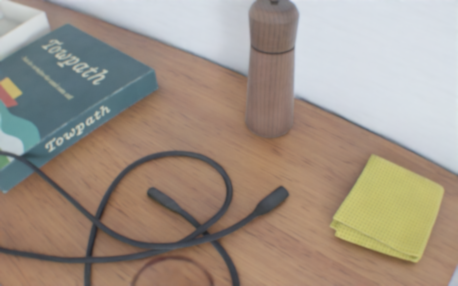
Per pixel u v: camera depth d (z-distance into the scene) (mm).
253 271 329
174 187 395
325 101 473
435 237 341
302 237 352
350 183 393
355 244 343
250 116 429
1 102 452
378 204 360
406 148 435
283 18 323
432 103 370
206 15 501
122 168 414
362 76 410
